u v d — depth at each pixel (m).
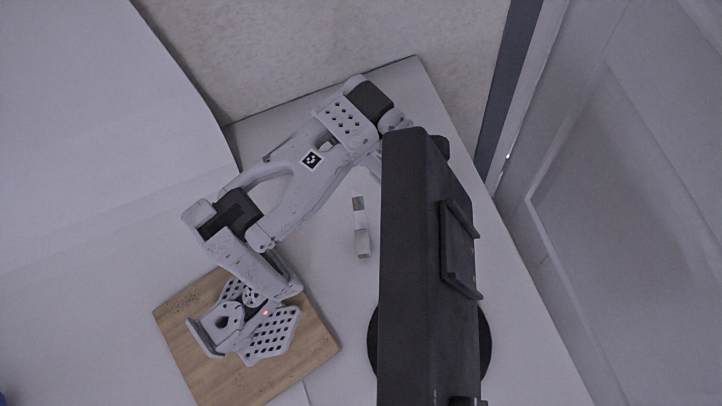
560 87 0.868
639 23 0.606
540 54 0.841
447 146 0.340
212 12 0.518
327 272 0.605
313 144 0.380
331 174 0.370
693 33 0.525
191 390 0.556
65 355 0.599
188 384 0.559
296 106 0.698
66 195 0.636
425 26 0.665
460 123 0.972
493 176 1.336
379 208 0.628
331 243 0.618
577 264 1.072
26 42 0.445
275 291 0.449
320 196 0.371
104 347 0.598
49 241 0.648
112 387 0.579
